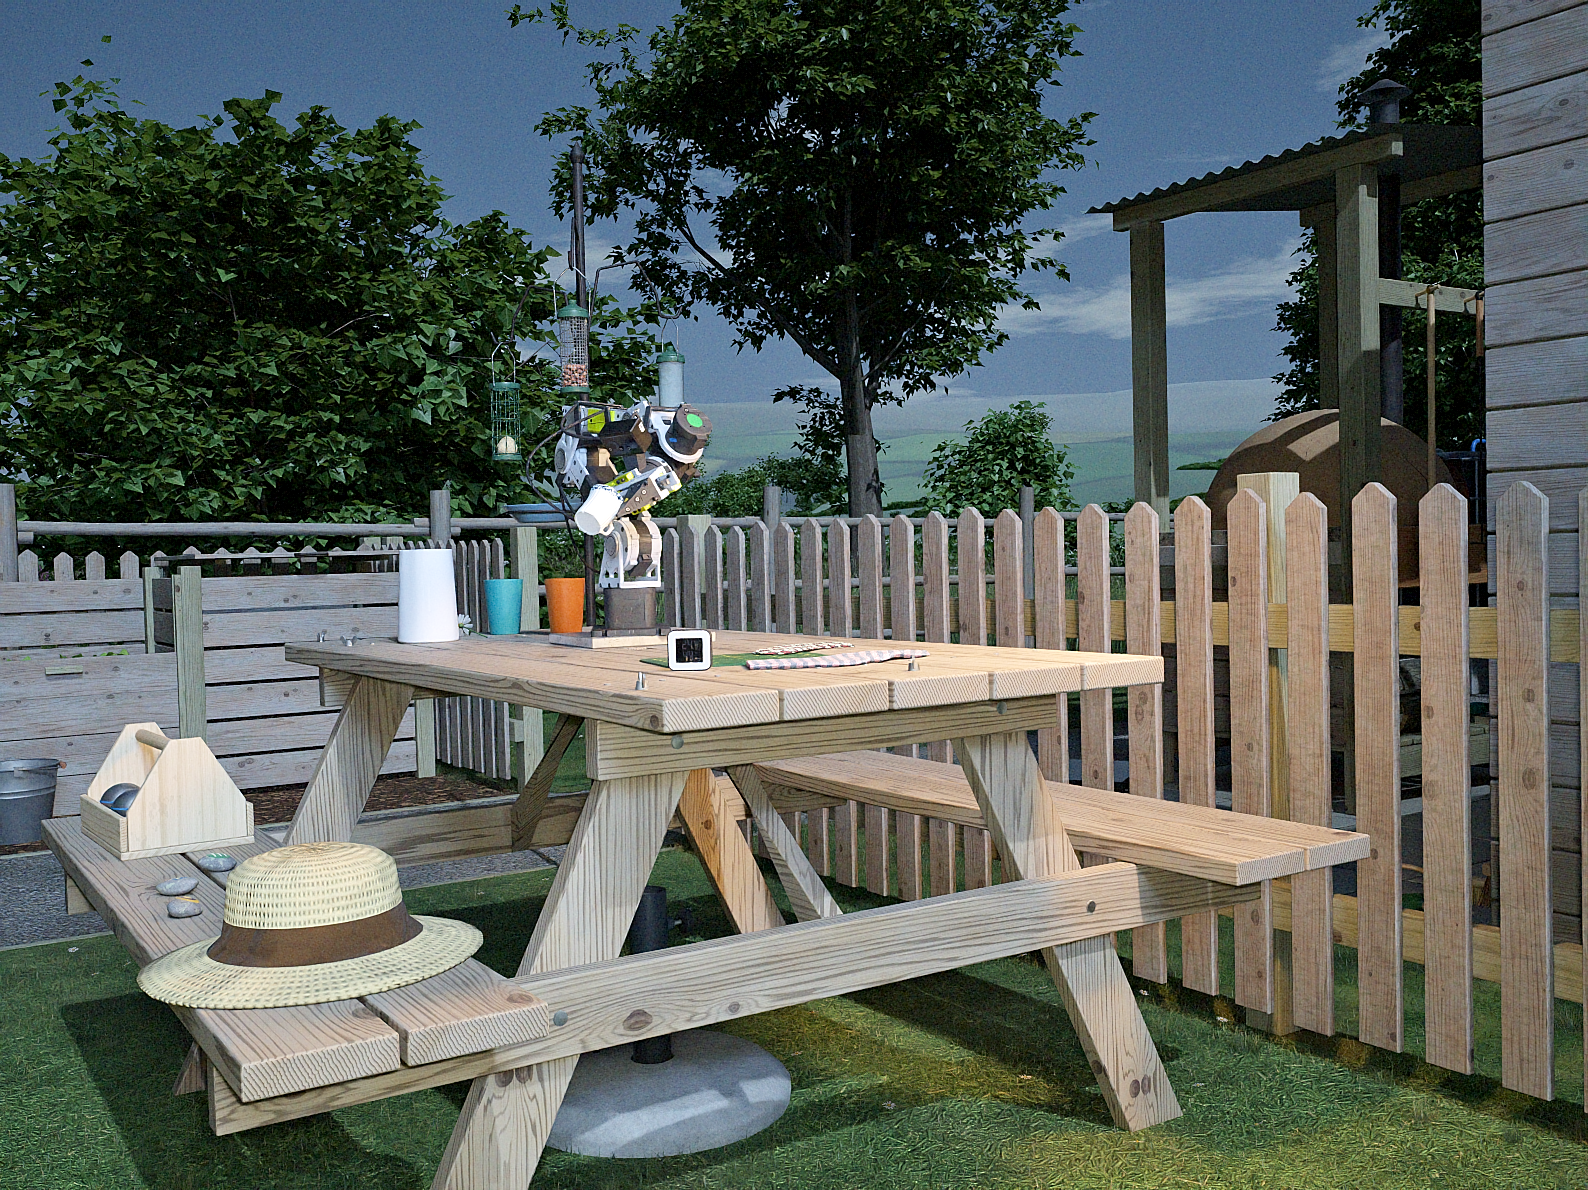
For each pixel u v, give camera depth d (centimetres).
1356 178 444.0
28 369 749.2
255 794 551.3
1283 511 252.6
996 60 2362.0
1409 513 469.3
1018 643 298.3
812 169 2310.7
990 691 170.3
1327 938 238.5
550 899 165.6
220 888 193.1
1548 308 281.3
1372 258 446.7
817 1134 216.0
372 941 152.0
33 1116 231.3
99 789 237.4
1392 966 228.4
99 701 521.4
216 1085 140.8
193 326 871.4
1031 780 202.3
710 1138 211.5
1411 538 459.6
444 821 266.7
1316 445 481.4
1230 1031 256.6
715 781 293.7
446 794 539.6
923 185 2230.7
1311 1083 231.1
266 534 700.7
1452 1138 208.7
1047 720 199.1
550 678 175.7
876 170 2312.5
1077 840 218.4
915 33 2364.1
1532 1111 217.9
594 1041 162.6
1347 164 448.7
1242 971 253.2
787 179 2389.9
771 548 843.7
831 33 2200.2
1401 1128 212.7
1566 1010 263.5
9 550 631.5
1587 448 276.1
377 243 945.6
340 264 962.8
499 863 416.5
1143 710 270.2
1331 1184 194.9
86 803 232.2
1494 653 214.3
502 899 370.6
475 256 988.5
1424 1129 212.1
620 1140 209.0
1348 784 454.6
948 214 2483.1
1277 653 252.2
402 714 258.7
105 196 822.3
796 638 243.8
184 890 188.5
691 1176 202.6
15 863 434.6
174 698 535.0
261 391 1035.5
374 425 906.6
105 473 907.9
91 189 827.5
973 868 313.0
